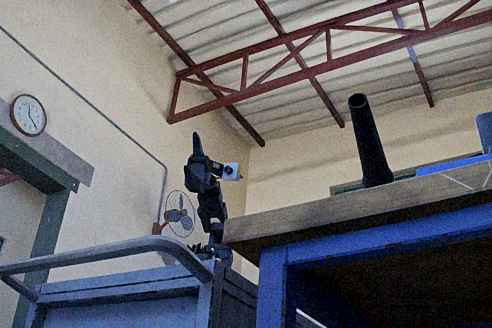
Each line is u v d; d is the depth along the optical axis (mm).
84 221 3681
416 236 535
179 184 4911
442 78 5037
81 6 4181
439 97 5279
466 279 707
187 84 5485
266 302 594
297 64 5141
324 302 720
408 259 651
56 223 3439
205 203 1102
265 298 597
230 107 5779
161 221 4520
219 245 1156
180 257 688
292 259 607
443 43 4604
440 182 521
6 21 3391
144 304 813
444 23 3708
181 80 5277
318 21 4637
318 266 609
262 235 615
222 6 4591
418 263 661
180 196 4387
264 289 605
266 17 4534
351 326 803
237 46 5014
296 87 5495
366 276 710
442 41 4584
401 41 3852
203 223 1155
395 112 5557
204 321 699
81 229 3634
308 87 5447
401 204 533
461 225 513
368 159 708
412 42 3839
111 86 4326
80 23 4127
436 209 531
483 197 503
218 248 1151
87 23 4209
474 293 759
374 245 558
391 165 5230
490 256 632
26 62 3498
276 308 582
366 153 697
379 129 5556
